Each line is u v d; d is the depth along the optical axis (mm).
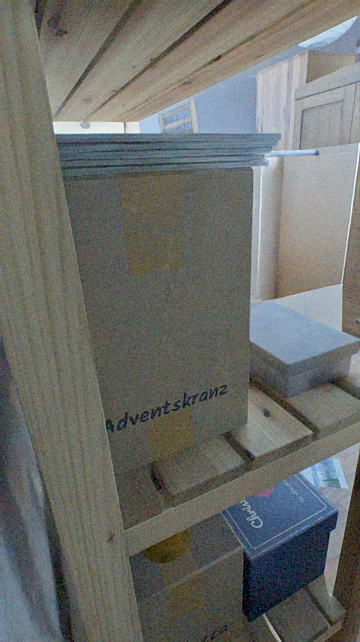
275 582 518
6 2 138
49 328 188
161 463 308
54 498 226
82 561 255
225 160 284
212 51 449
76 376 204
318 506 530
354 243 2198
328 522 519
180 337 276
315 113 2255
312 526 502
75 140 220
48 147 160
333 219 1601
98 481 237
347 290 2321
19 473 362
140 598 387
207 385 305
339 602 544
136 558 428
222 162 278
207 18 359
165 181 229
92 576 264
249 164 289
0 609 186
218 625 471
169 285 256
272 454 317
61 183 168
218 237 261
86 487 234
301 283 1877
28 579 279
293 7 340
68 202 208
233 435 335
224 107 4939
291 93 2555
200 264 262
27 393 195
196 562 420
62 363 198
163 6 323
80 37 382
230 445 343
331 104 2144
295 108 2390
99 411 219
